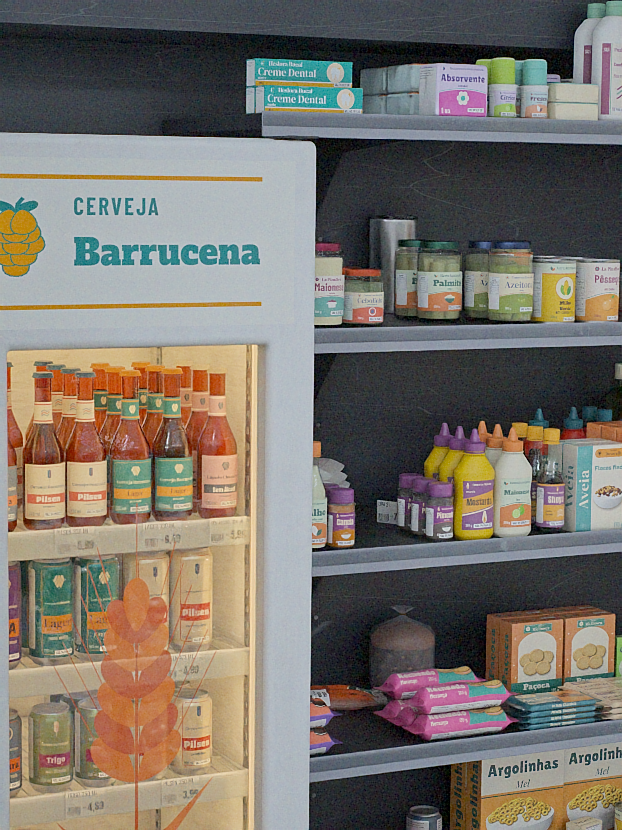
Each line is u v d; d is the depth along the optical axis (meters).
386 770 3.302
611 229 3.896
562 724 3.459
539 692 3.672
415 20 3.328
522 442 3.374
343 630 3.734
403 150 3.681
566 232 3.853
